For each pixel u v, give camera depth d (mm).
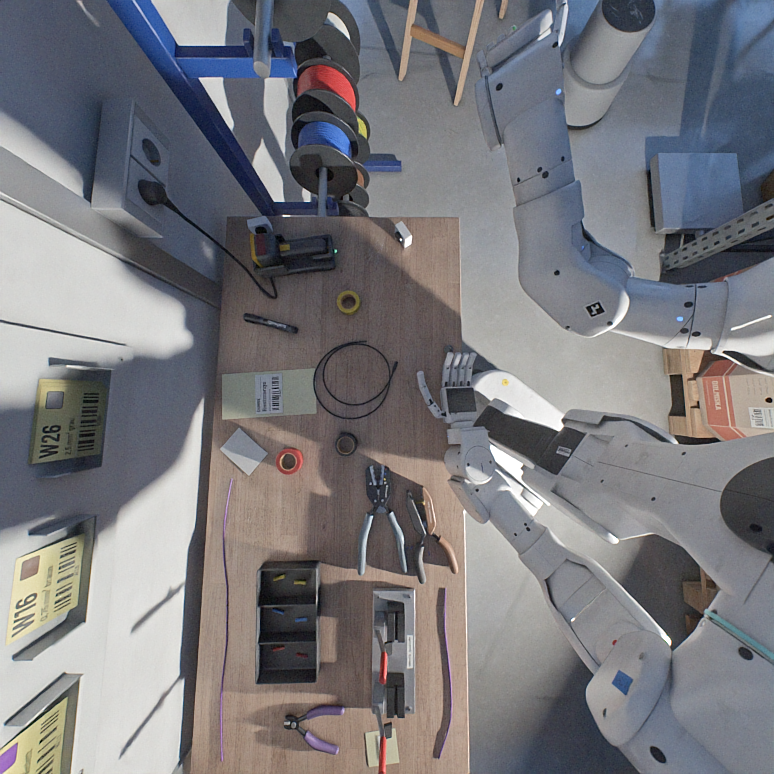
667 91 1779
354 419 723
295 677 645
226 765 649
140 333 549
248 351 741
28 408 369
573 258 383
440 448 715
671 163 1636
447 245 766
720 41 1812
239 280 759
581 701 1453
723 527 285
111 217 471
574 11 1836
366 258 764
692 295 358
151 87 570
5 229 357
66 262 424
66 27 422
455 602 681
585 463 587
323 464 713
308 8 531
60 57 415
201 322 722
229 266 763
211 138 599
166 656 617
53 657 397
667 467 387
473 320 1644
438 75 1796
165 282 610
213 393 772
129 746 531
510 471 1077
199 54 464
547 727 1442
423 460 713
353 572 688
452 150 1746
